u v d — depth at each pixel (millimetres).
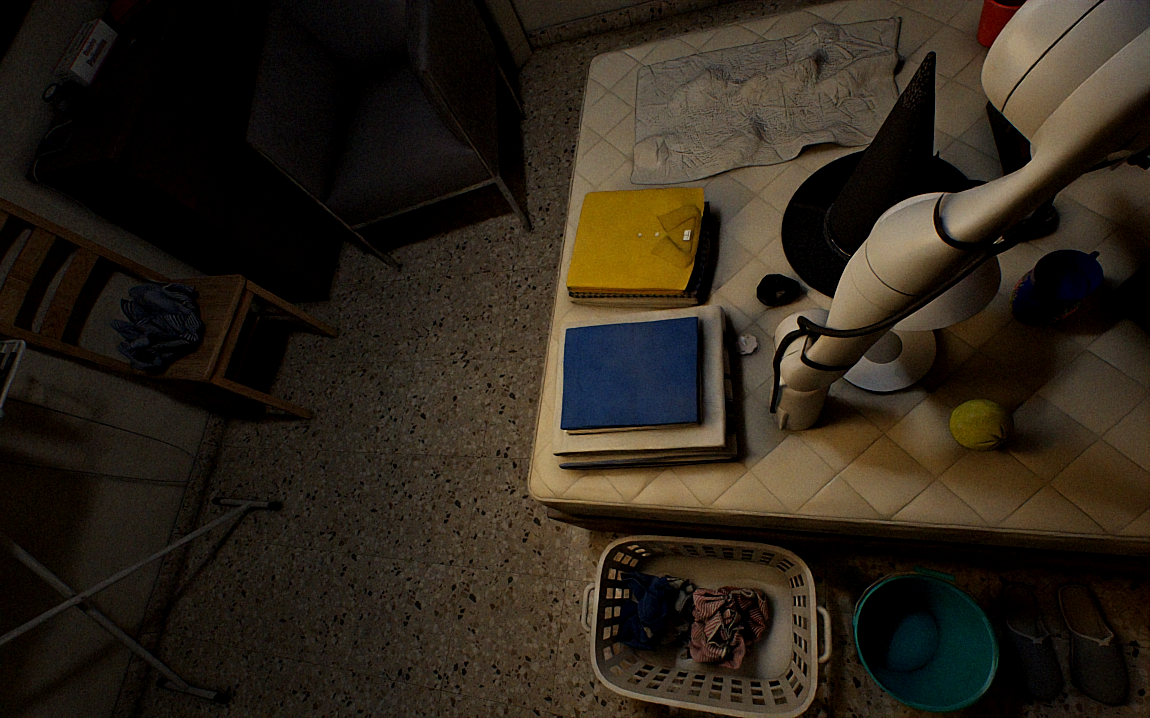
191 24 1726
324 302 2321
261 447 2178
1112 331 874
